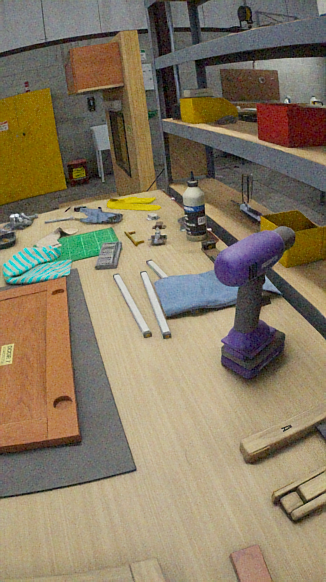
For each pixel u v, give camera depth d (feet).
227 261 1.772
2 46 15.270
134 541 1.378
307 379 2.094
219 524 1.407
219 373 2.258
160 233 4.063
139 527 1.441
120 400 2.160
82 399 2.172
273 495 1.426
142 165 7.810
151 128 19.284
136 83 6.877
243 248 1.805
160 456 1.787
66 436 1.859
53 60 16.075
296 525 1.321
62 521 1.484
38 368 2.377
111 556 1.316
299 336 2.444
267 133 2.795
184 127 4.337
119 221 4.723
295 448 1.695
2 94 16.260
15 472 1.725
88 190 17.447
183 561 1.267
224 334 2.576
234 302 2.819
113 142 10.134
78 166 17.951
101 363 2.439
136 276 3.429
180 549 1.322
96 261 3.797
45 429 1.907
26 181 17.513
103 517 1.500
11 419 1.998
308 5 17.232
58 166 17.592
